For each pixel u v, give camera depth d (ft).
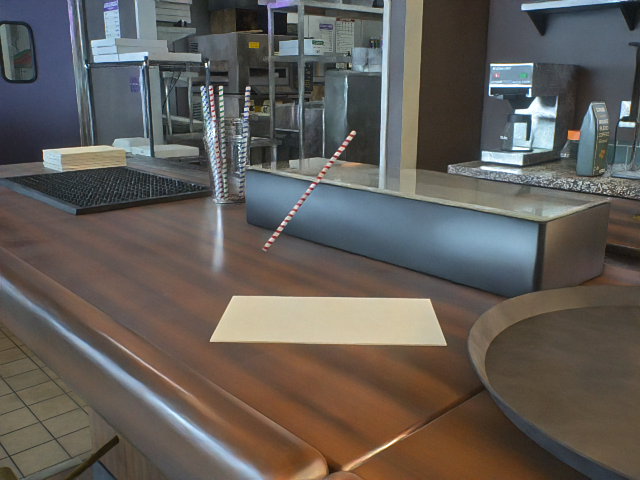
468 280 2.142
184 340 1.707
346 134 16.955
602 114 7.724
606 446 1.193
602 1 8.381
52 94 17.002
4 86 16.144
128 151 13.832
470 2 9.967
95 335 1.640
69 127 17.483
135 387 1.419
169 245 2.687
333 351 1.639
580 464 1.103
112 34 15.967
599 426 1.262
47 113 17.005
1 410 8.008
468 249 2.120
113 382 1.498
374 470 1.139
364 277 2.256
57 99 17.117
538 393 1.395
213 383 1.385
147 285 2.163
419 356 1.611
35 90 16.682
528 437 1.246
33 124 16.810
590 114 7.627
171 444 1.309
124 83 15.952
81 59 17.168
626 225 7.244
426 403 1.376
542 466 1.152
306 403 1.375
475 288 2.138
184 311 1.921
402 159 9.537
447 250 2.187
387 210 2.368
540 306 1.882
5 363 9.335
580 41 9.330
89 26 16.921
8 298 2.092
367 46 35.142
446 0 9.543
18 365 9.271
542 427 1.258
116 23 15.698
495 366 1.526
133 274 2.285
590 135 7.673
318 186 2.640
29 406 8.108
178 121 16.341
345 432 1.262
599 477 1.083
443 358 1.599
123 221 3.141
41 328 1.867
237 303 1.975
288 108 18.561
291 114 18.506
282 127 18.925
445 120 10.102
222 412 1.251
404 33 9.044
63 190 3.846
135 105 15.708
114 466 5.844
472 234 2.097
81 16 16.851
